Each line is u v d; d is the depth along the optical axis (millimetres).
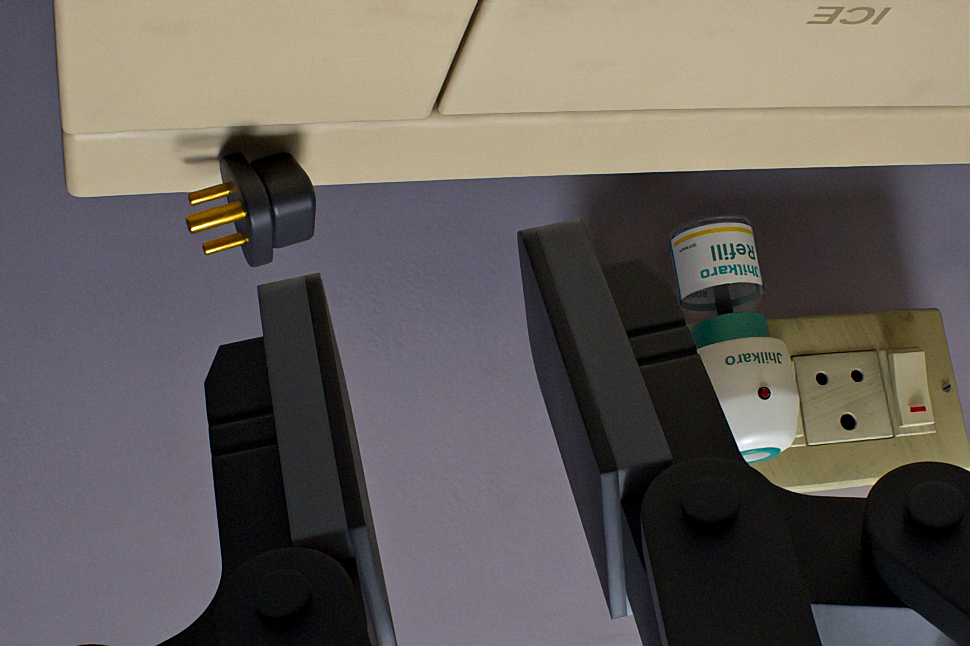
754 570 130
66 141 561
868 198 831
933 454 756
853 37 565
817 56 577
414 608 712
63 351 713
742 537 132
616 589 152
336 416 149
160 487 704
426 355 751
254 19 494
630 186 802
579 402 147
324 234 758
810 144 656
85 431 704
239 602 133
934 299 821
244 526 145
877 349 767
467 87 565
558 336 153
